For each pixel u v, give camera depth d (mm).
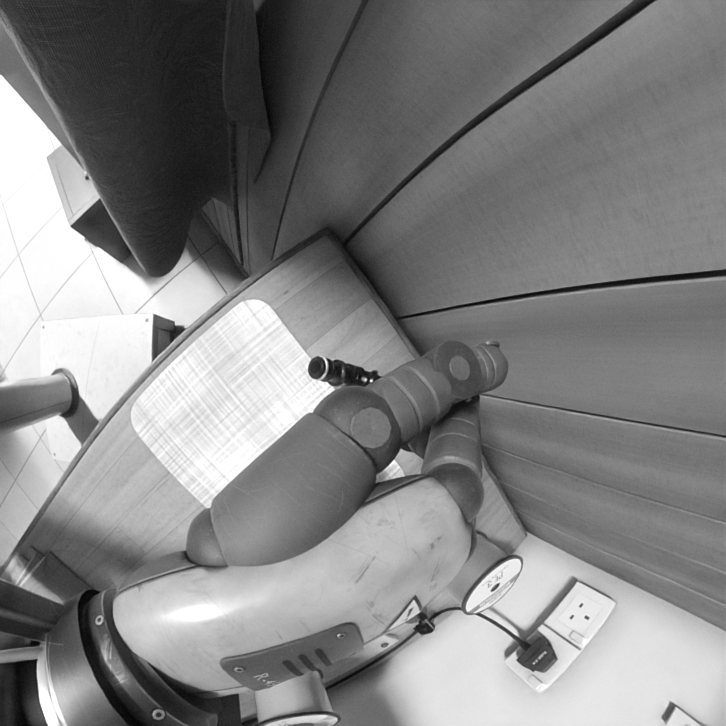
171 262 425
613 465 152
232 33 71
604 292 99
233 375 231
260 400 240
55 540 135
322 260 258
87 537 159
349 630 51
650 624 122
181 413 213
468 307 199
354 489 70
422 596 65
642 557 153
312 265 254
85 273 705
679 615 101
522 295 152
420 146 124
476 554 298
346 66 100
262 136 213
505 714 136
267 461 72
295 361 251
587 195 76
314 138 176
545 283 128
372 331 279
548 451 224
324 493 65
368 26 68
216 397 225
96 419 553
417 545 63
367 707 227
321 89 126
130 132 109
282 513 60
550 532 336
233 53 86
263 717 118
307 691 166
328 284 261
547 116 63
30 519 519
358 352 275
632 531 157
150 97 100
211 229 913
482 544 316
